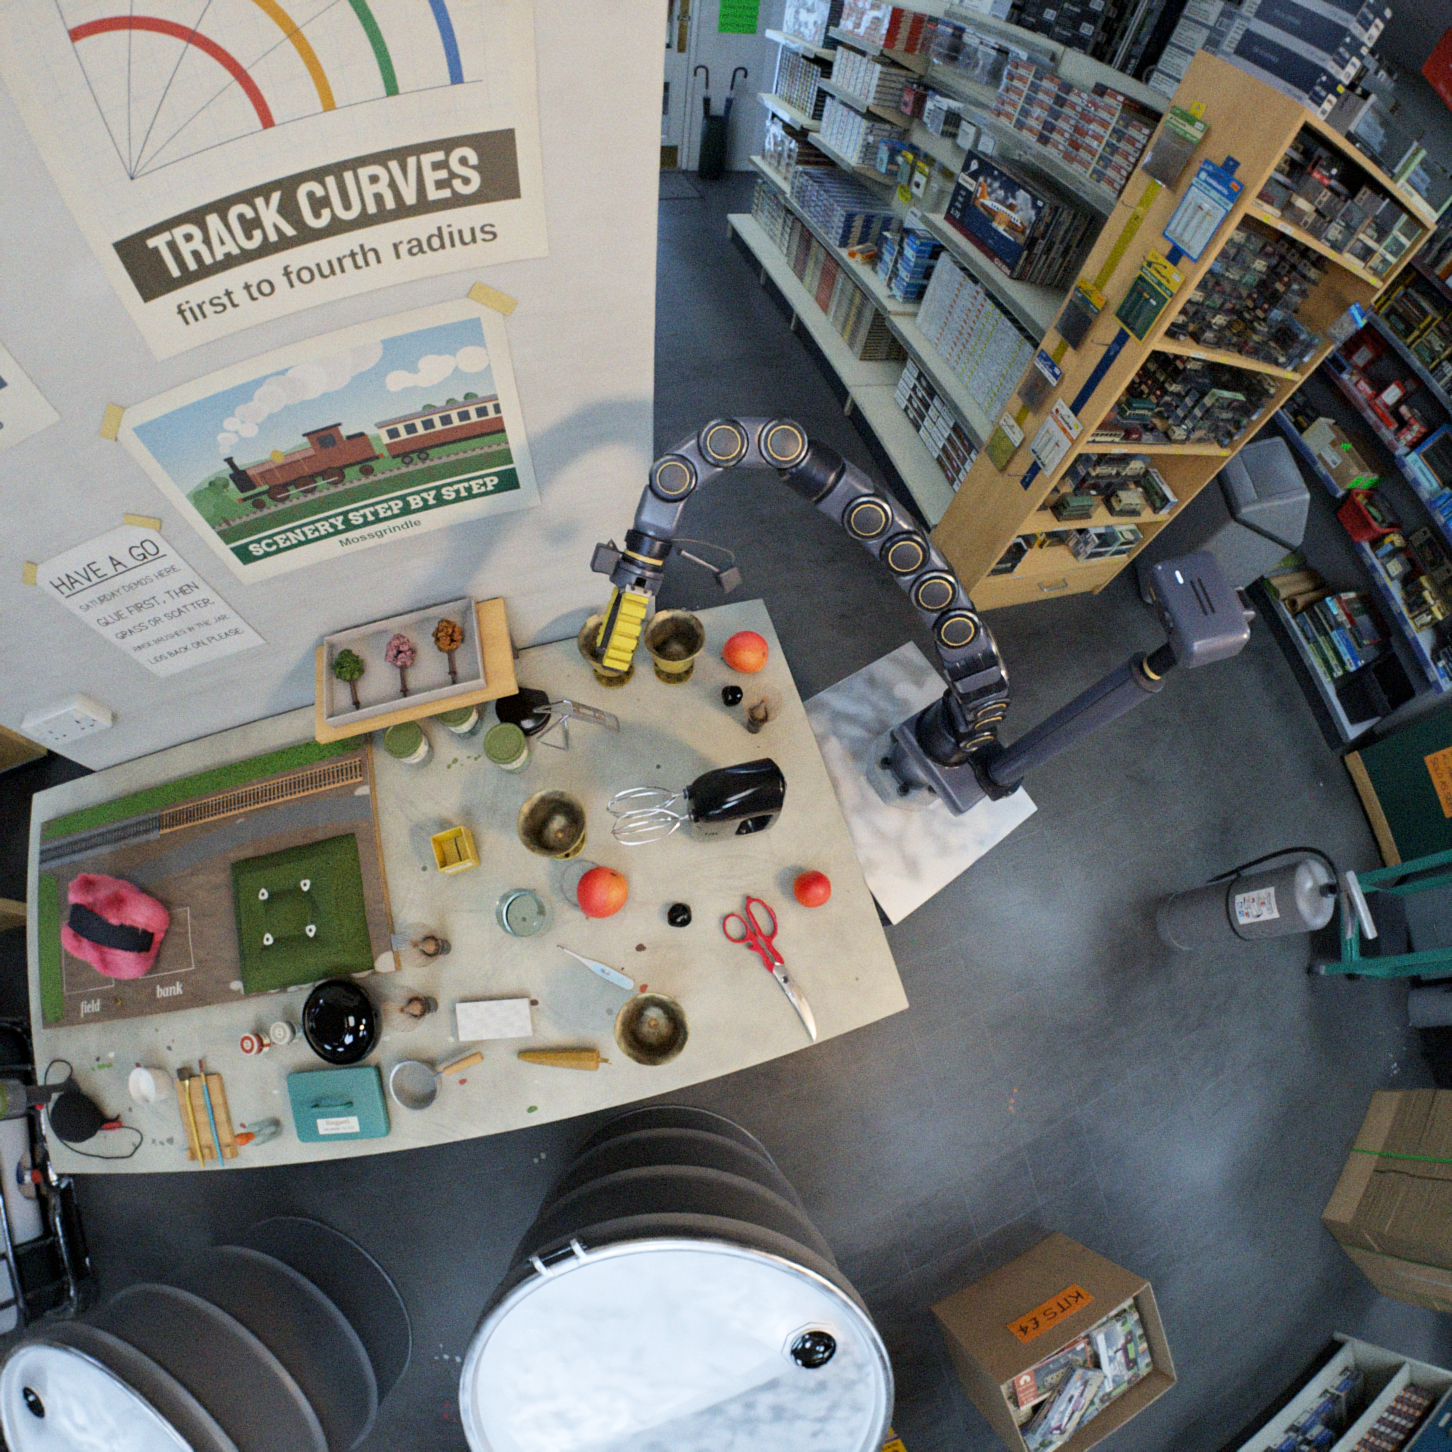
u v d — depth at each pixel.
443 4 0.210
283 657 0.788
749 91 3.032
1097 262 1.024
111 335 0.297
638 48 0.283
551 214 0.394
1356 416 1.950
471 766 0.916
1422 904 1.722
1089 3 0.929
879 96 1.638
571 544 0.814
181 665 0.694
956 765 0.947
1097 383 1.169
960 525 1.875
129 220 0.231
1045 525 1.665
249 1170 1.162
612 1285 0.623
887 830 1.088
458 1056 0.753
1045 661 2.115
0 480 0.325
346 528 0.627
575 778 0.932
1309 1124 1.526
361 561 0.688
